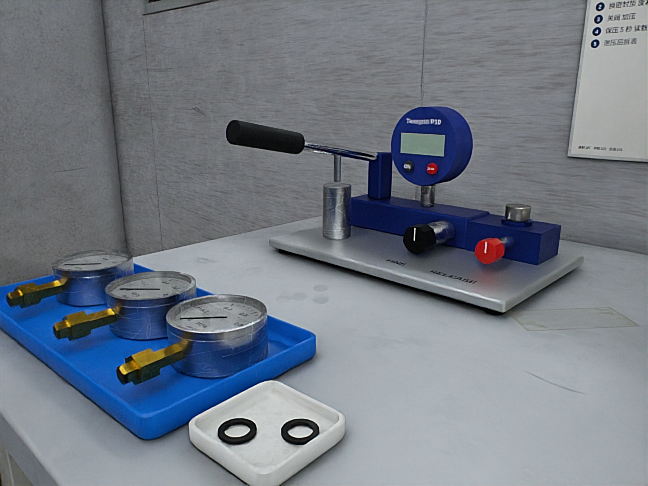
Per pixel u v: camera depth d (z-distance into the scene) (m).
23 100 1.251
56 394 0.308
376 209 0.617
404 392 0.312
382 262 0.505
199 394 0.281
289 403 0.293
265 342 0.341
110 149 1.424
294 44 0.905
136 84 1.297
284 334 0.371
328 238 0.589
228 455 0.240
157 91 1.237
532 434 0.273
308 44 0.883
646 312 0.430
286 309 0.434
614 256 0.582
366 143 0.840
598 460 0.253
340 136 0.875
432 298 0.458
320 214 0.943
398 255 0.528
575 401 0.303
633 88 0.569
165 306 0.367
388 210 0.605
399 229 0.600
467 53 0.695
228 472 0.245
